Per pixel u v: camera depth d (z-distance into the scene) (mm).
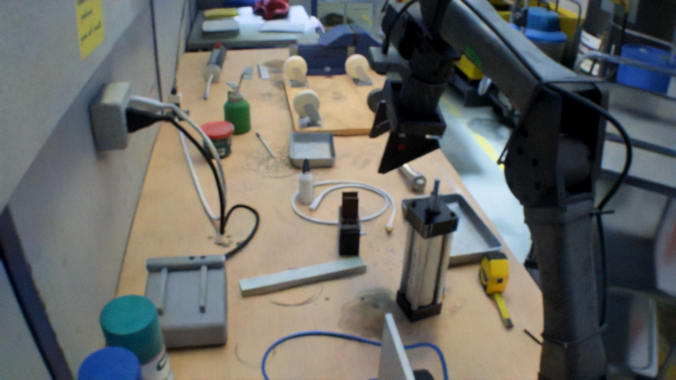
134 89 1109
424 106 715
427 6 642
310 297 866
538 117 474
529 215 528
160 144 1331
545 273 524
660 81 2334
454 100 4098
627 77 2464
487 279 874
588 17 2902
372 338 791
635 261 1472
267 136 1388
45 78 467
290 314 830
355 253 965
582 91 483
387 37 663
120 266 905
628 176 1246
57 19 496
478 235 1028
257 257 952
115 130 785
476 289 894
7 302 441
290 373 726
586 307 511
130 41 1071
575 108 512
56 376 535
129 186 1026
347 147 1347
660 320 2011
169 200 1103
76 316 640
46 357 517
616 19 2501
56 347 549
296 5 3465
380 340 788
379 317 830
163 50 1539
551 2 4418
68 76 538
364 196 1146
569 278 503
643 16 2599
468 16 569
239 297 858
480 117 3824
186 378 705
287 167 1246
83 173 725
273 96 1636
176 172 1208
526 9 3175
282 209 1091
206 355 745
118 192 931
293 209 1086
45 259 553
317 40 1840
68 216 647
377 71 677
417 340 789
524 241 2505
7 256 449
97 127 776
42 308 523
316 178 1206
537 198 496
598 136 497
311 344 776
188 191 1138
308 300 860
